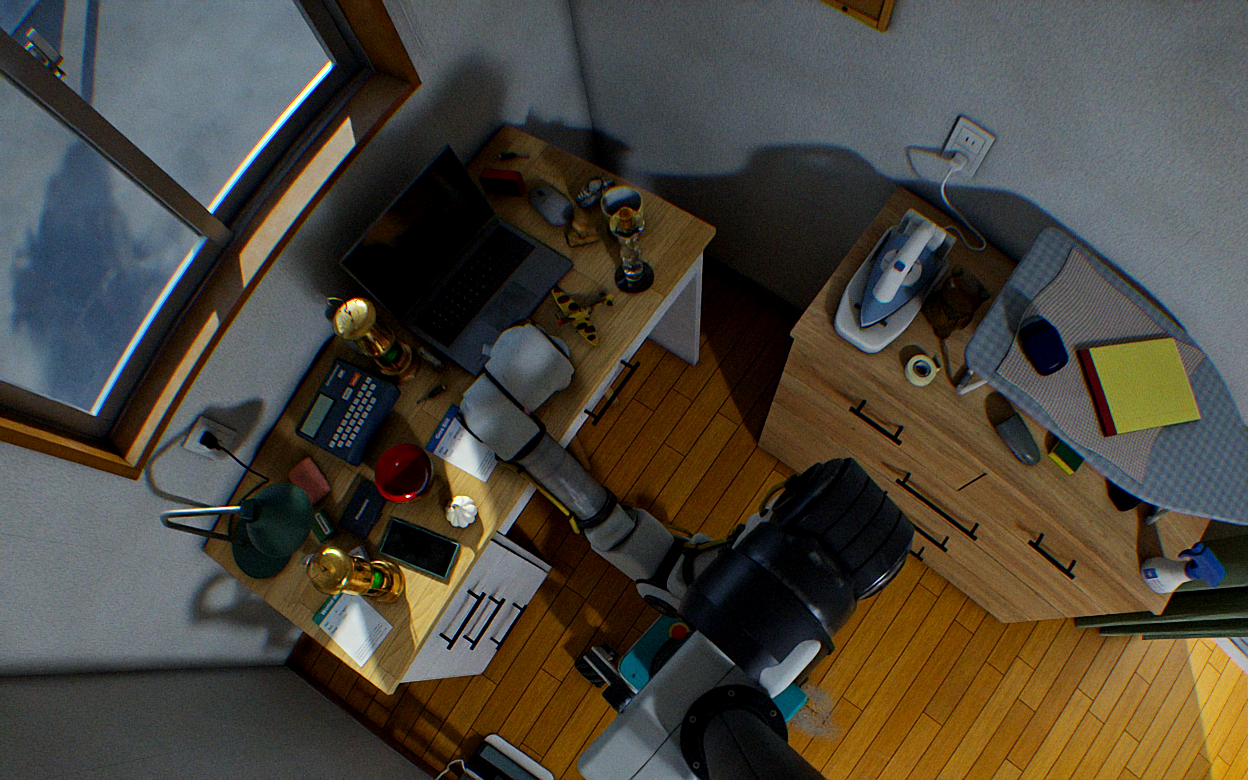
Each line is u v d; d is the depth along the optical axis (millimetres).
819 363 1229
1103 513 1162
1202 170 698
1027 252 947
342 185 1022
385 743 1977
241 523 1300
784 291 1817
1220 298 876
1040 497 1167
